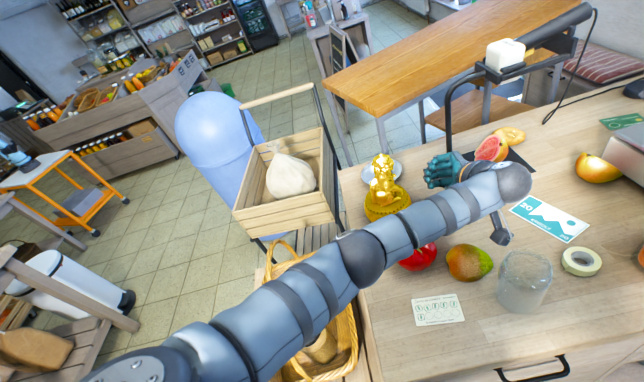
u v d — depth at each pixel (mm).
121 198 3143
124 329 1876
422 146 929
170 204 2934
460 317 542
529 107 1596
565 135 782
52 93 6105
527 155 772
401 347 537
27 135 5097
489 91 1253
